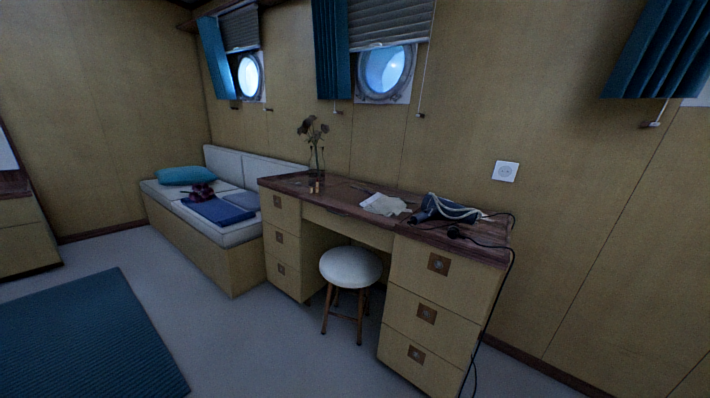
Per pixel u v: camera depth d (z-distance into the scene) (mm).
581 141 813
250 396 909
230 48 1726
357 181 1392
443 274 725
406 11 964
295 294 1306
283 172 1690
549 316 1013
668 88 604
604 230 837
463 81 976
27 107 1512
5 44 1394
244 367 1013
